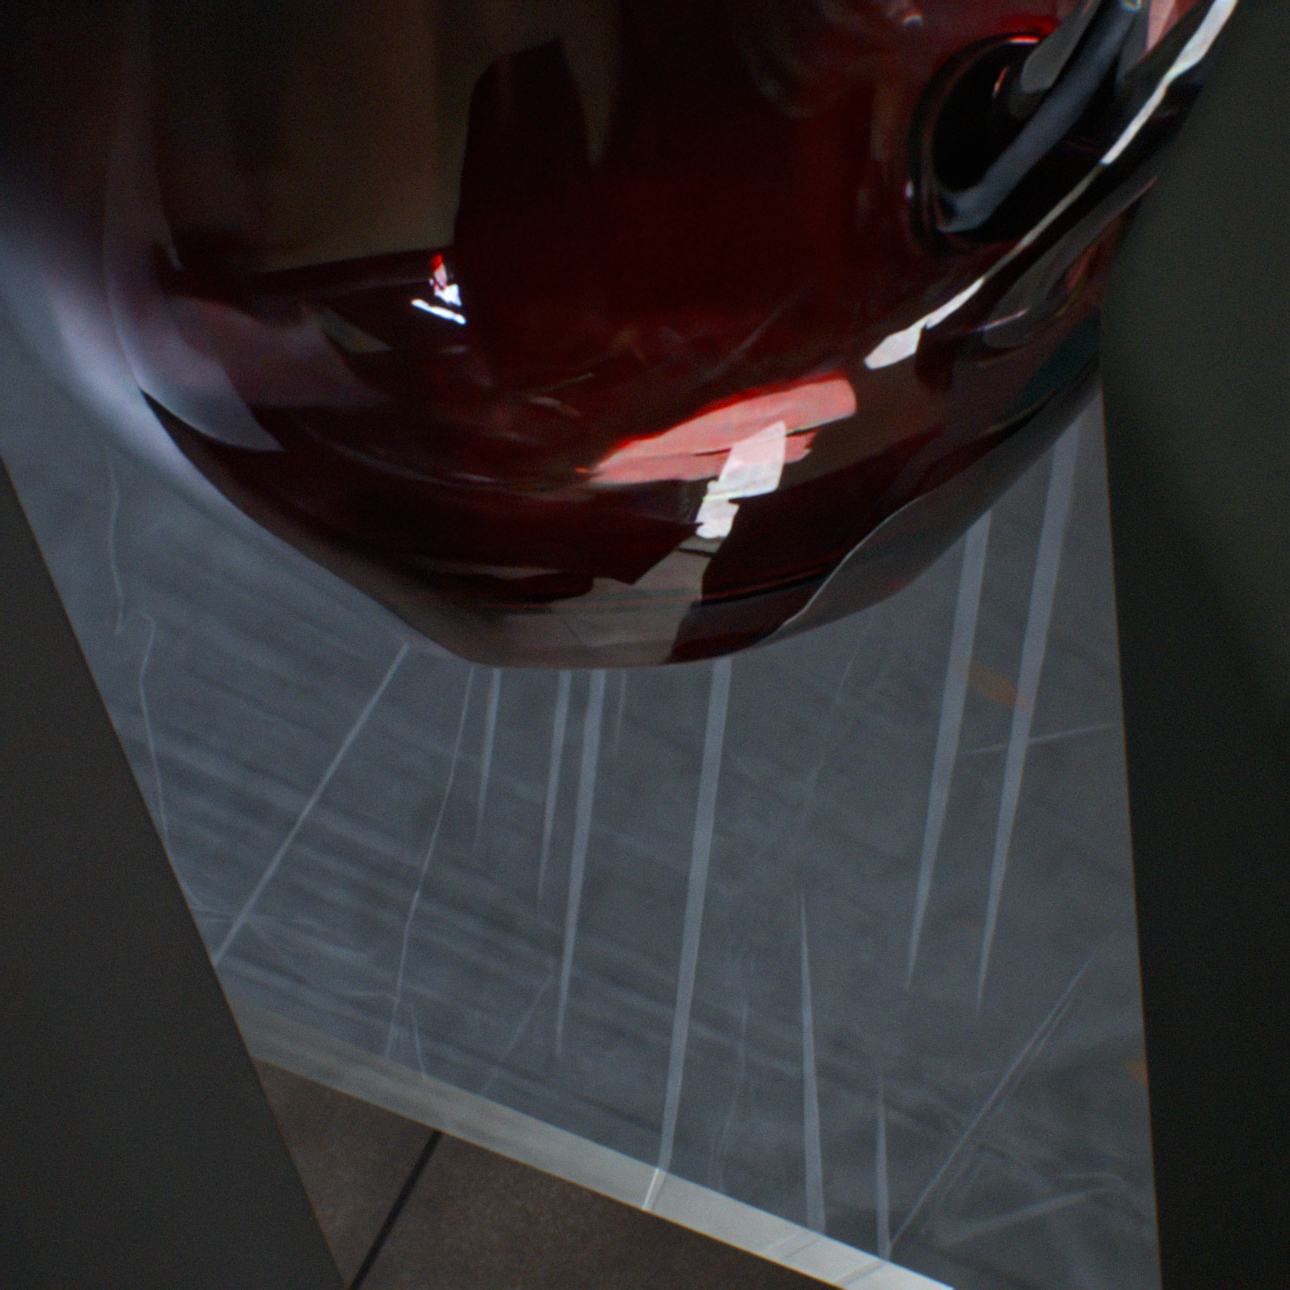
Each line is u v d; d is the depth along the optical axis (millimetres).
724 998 203
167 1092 79
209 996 84
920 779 208
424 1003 190
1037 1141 224
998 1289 227
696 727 196
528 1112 197
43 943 70
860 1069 212
